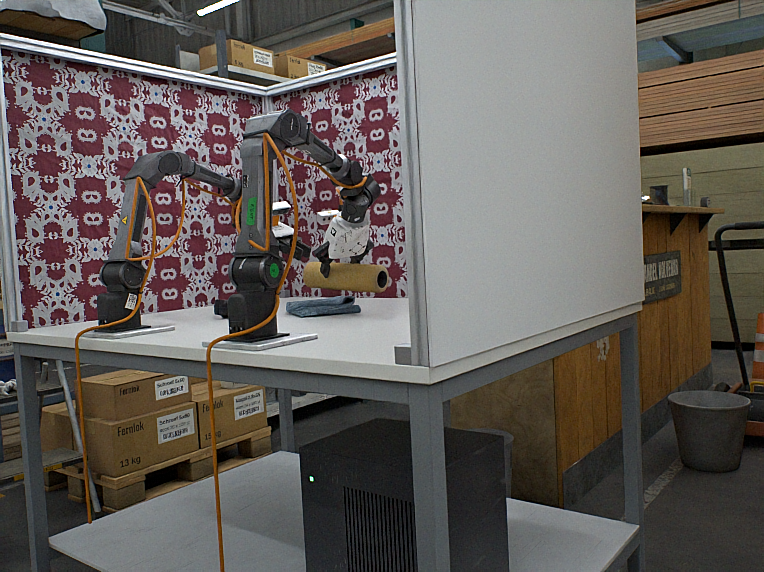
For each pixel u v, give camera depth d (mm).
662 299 3280
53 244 1797
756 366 3754
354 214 1552
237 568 1540
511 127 1098
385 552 1283
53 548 1724
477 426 2504
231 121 2277
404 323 1433
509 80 1094
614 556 1512
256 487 2062
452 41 957
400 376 944
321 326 1457
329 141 2241
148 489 2704
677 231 3503
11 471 2309
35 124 1762
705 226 3997
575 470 2395
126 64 1945
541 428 2346
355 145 2174
